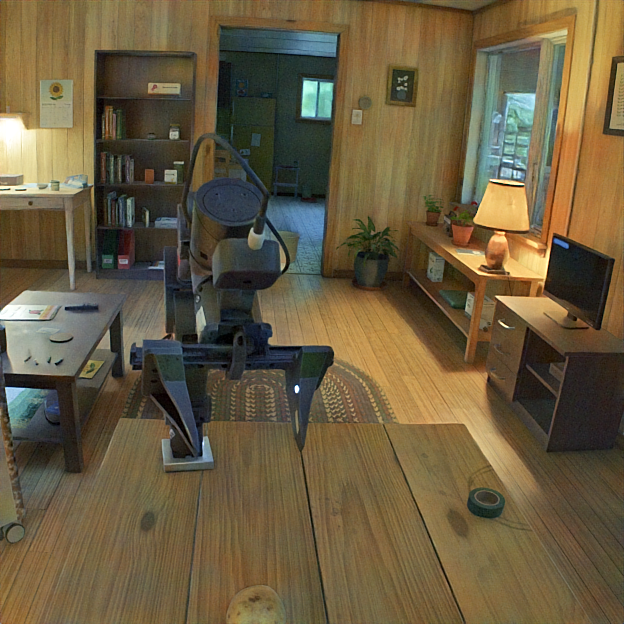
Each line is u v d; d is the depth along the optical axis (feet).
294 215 27.022
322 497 3.289
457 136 16.158
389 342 12.532
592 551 6.383
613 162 9.080
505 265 11.945
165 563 2.683
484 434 8.991
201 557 2.748
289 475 3.477
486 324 12.001
